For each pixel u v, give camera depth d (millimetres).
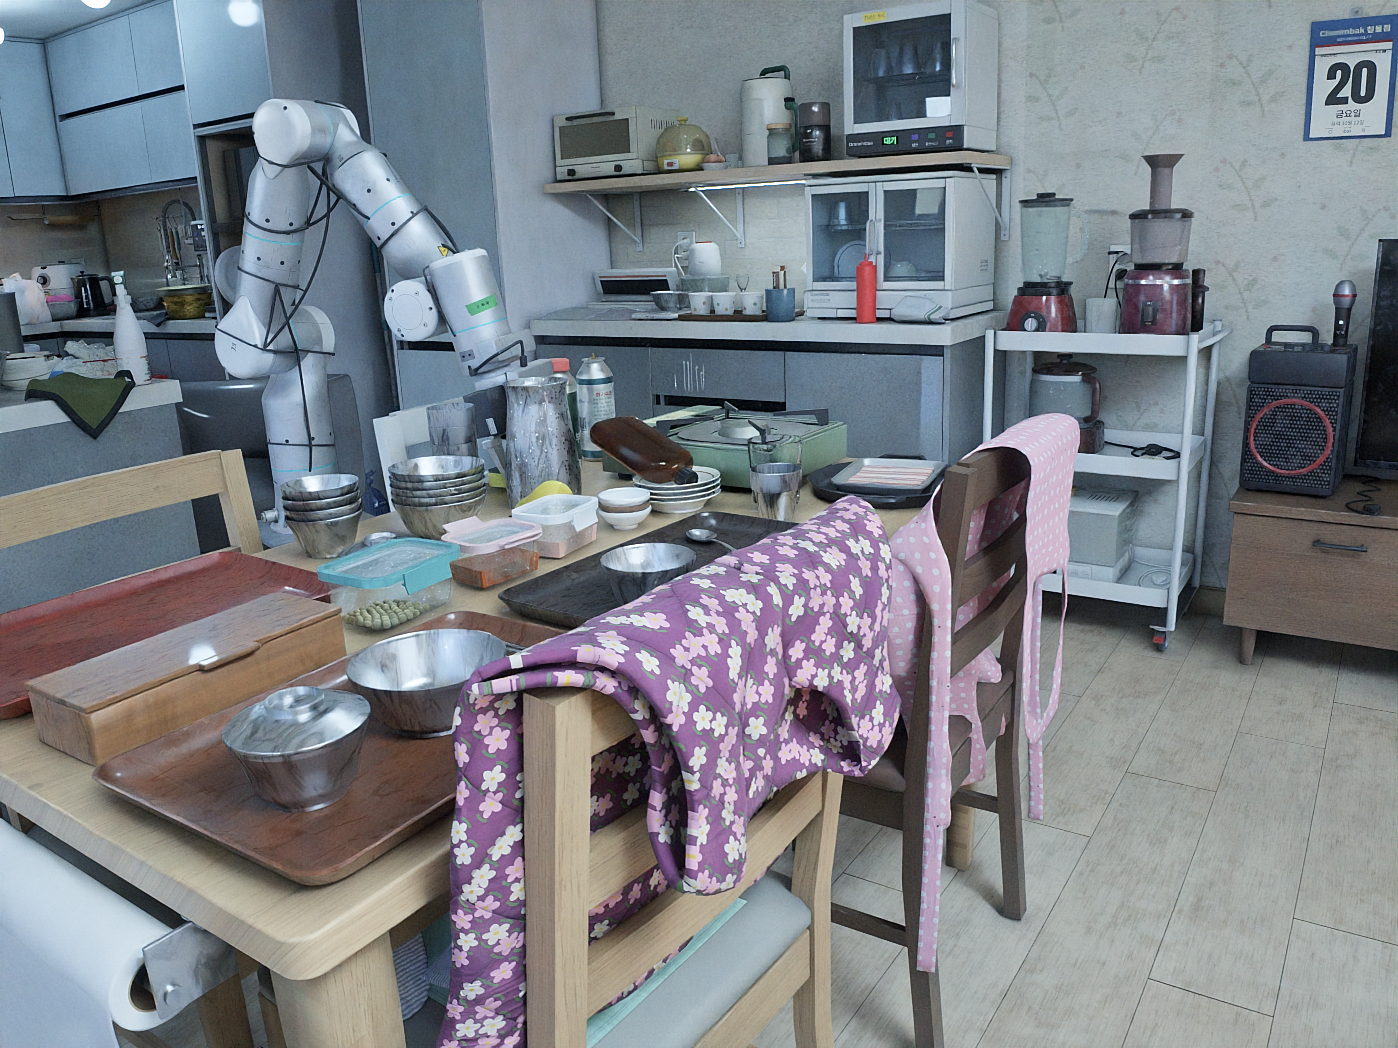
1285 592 2544
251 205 1790
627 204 3850
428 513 1448
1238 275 2789
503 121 3413
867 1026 1530
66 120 5275
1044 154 2994
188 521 2431
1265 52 2622
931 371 2850
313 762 744
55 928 737
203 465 1487
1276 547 2532
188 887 695
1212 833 1963
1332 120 2570
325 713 765
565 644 656
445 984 965
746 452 1649
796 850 1077
